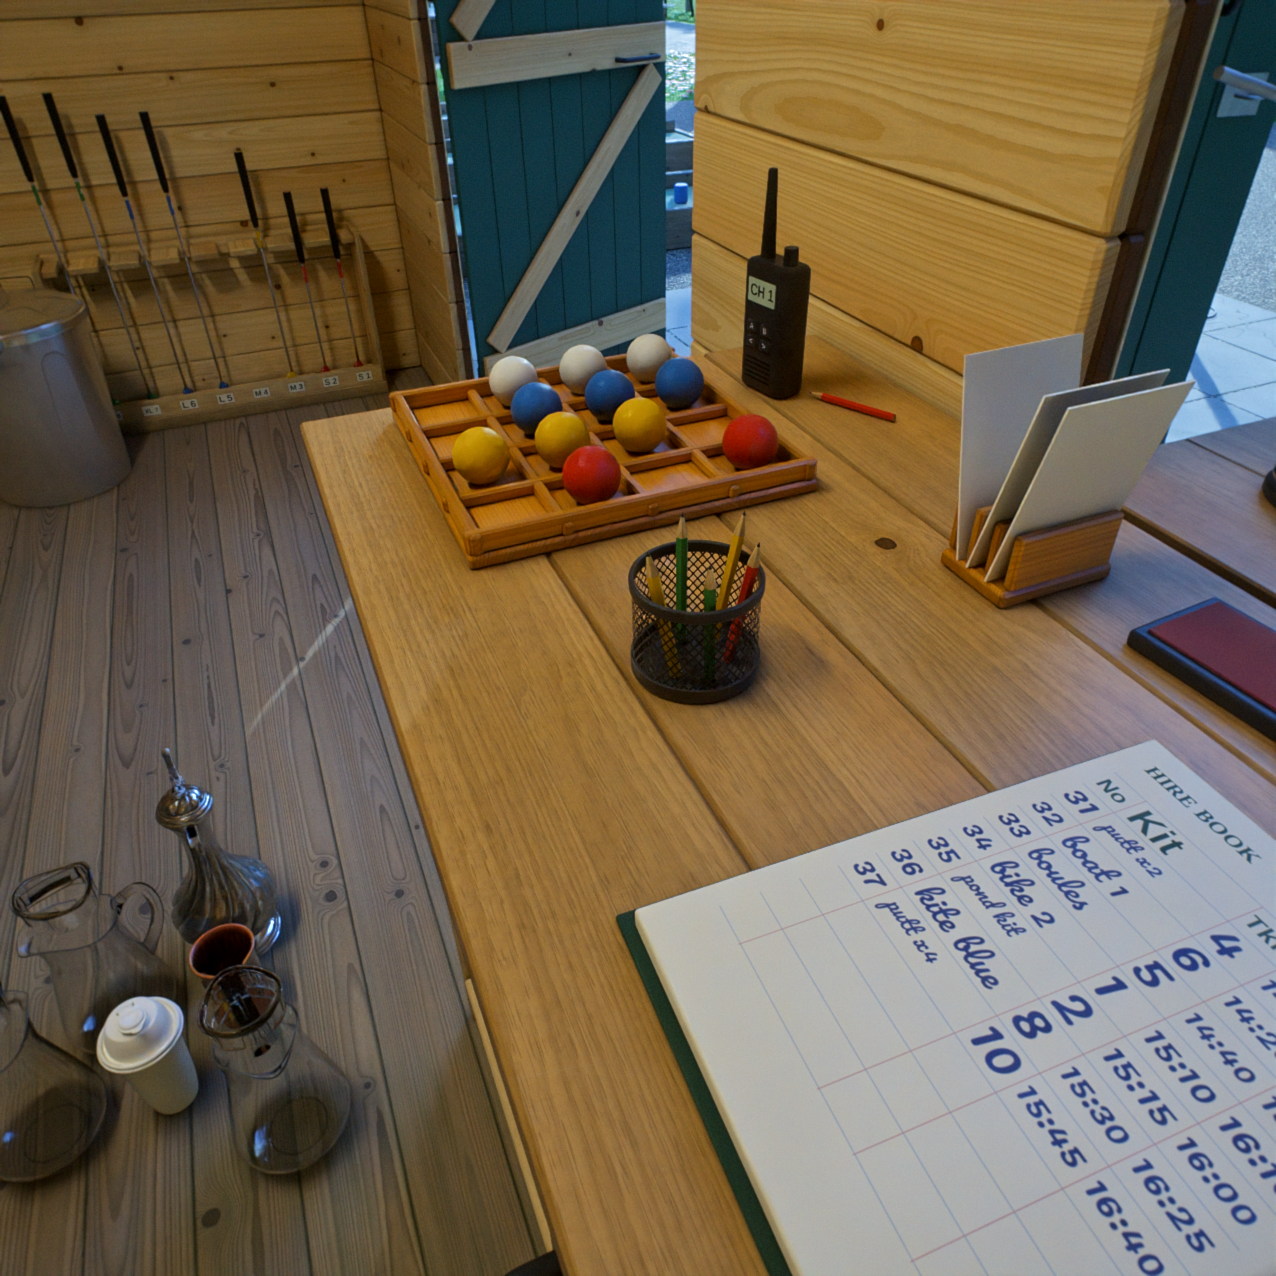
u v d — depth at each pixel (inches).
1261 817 17.83
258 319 124.22
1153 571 24.58
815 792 18.52
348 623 85.91
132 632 85.20
